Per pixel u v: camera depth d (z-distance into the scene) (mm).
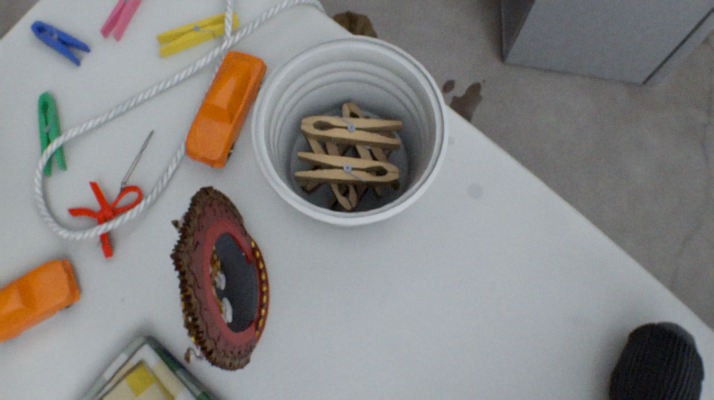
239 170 393
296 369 350
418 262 374
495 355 354
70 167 392
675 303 365
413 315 362
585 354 354
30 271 346
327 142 374
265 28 431
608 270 373
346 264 373
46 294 340
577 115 1237
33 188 387
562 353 355
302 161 369
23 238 374
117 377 326
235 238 326
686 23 995
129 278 367
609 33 1082
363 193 376
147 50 425
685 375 293
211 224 278
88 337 353
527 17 1079
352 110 382
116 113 402
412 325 360
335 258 374
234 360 289
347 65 361
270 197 387
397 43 1288
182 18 435
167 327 357
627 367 318
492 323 361
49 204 383
